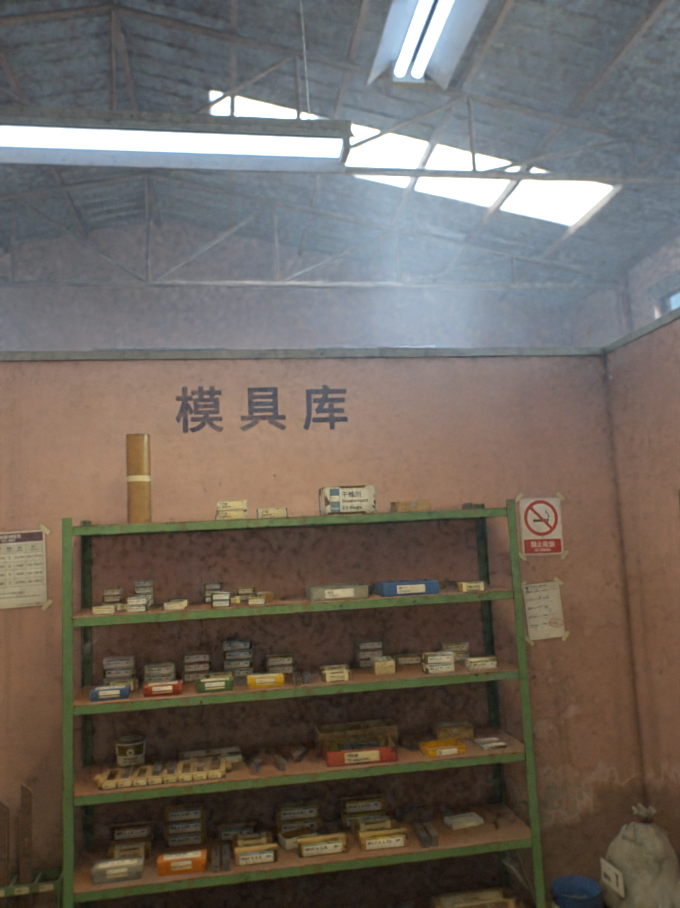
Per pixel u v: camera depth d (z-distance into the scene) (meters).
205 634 3.033
